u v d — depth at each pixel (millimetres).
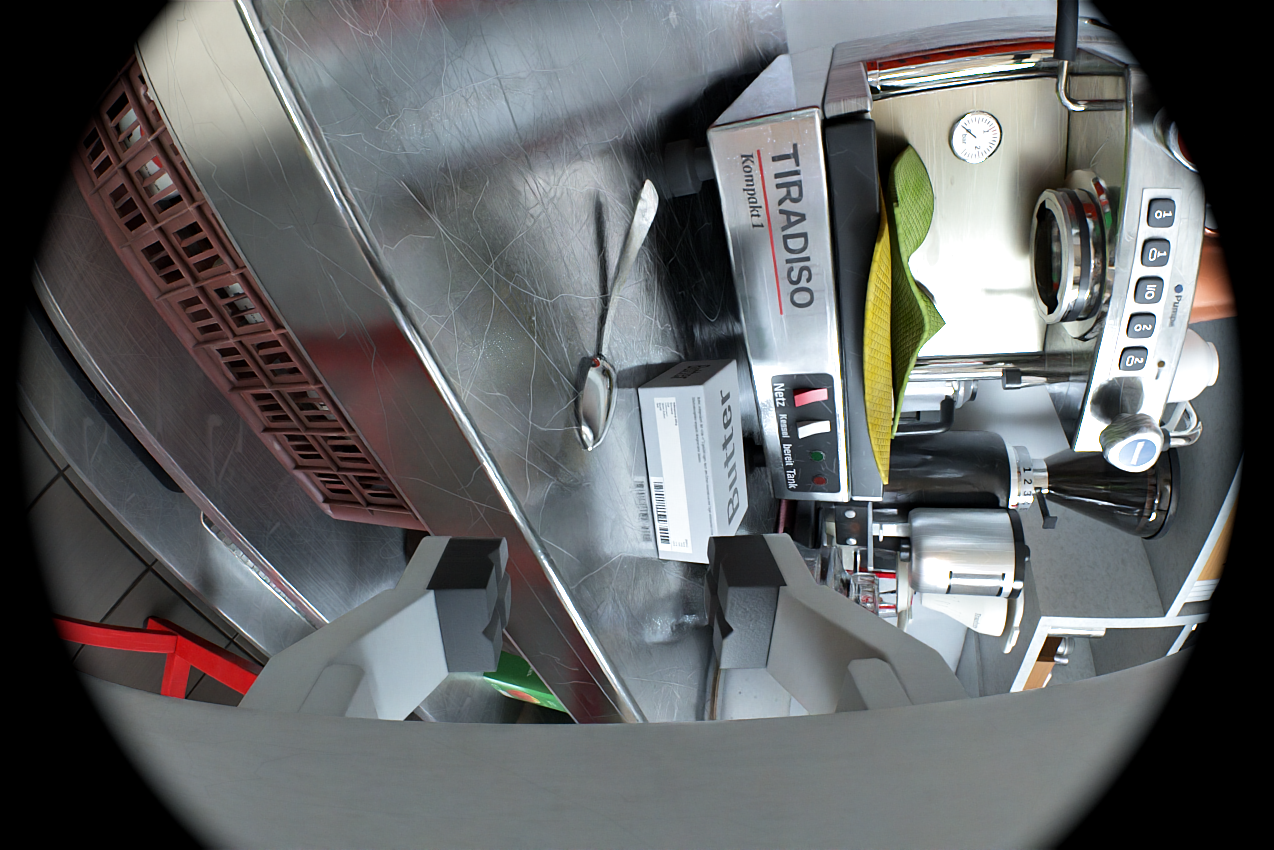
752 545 93
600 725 51
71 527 641
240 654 873
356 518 458
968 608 751
